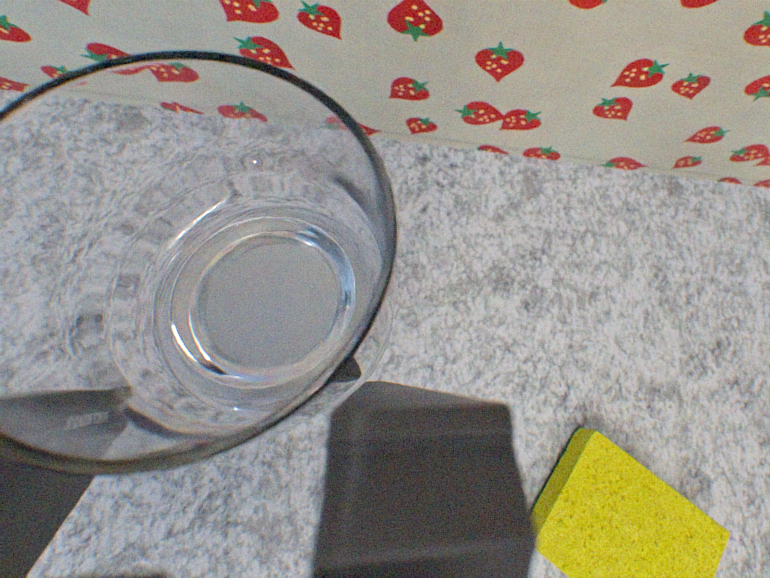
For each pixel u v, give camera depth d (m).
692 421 0.327
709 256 0.374
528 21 0.232
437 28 0.237
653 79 0.274
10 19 0.235
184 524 0.243
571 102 0.296
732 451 0.327
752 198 0.404
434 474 0.061
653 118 0.312
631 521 0.266
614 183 0.375
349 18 0.232
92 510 0.236
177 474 0.249
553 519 0.258
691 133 0.329
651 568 0.261
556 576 0.276
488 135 0.334
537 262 0.337
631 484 0.274
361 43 0.248
